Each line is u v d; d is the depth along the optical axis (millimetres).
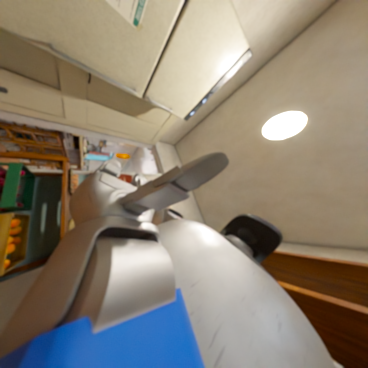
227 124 1651
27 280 79
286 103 1171
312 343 81
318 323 392
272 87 1253
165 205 90
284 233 1211
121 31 539
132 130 1713
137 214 97
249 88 1423
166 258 63
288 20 980
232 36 635
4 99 1015
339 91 929
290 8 914
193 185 82
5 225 602
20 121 1254
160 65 698
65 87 1024
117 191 103
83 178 1215
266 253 241
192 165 71
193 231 159
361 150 863
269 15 928
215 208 1842
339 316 359
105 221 64
